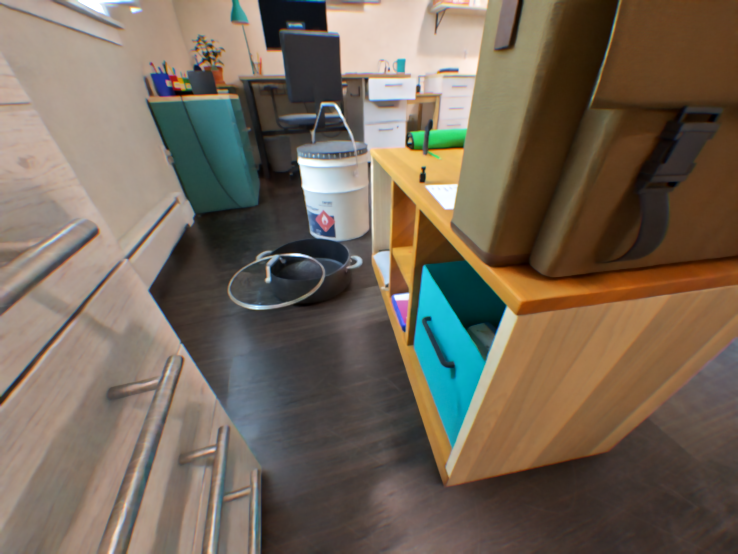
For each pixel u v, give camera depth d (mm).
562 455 489
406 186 515
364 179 1227
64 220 176
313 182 1169
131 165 1082
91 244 197
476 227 272
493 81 220
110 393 184
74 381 161
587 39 165
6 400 124
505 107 209
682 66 150
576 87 180
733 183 209
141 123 1230
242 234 1406
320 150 1175
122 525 125
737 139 187
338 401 627
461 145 829
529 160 205
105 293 201
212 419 345
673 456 511
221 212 1687
